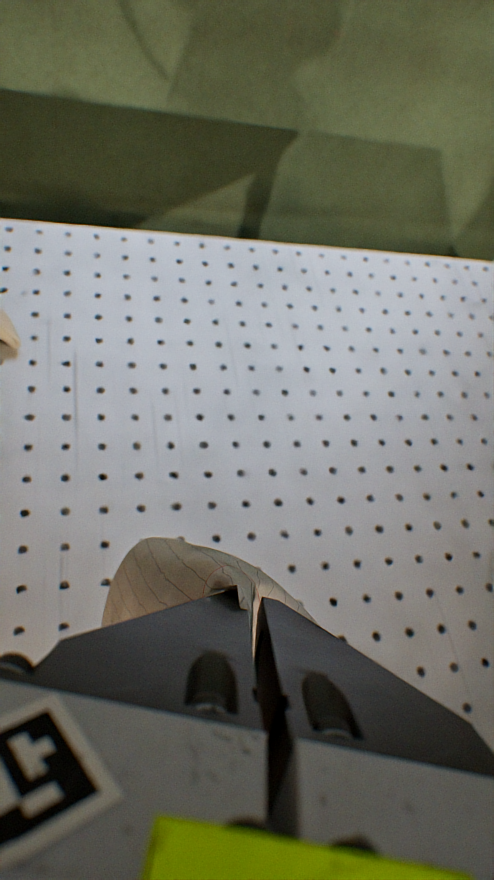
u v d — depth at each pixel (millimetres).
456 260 658
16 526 378
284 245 601
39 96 849
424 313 593
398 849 62
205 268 554
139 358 476
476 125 1015
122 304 505
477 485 485
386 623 399
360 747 77
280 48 851
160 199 1029
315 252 607
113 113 888
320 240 1174
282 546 413
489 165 1092
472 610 420
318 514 434
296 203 1088
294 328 545
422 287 616
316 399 496
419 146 1031
